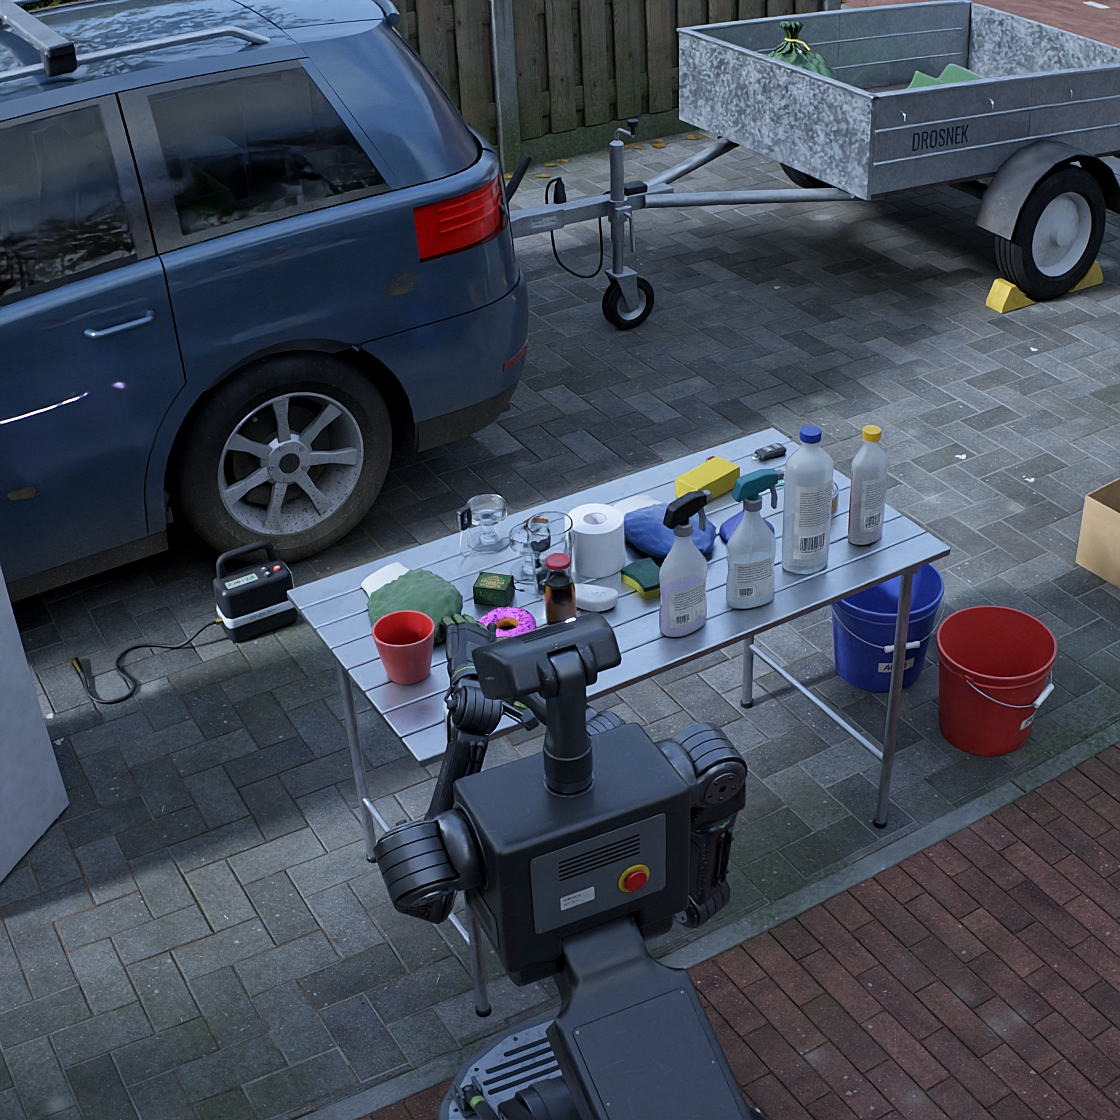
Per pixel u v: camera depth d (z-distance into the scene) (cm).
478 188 416.8
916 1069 279.1
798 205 661.4
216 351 393.9
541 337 558.4
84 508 395.8
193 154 518.4
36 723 339.4
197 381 394.7
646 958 213.2
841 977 300.9
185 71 380.8
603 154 731.7
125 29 404.7
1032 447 474.3
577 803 203.2
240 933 320.8
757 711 374.2
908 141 517.2
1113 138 568.9
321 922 322.9
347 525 440.6
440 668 275.7
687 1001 211.3
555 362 540.6
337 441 438.5
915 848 330.2
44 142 479.5
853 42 628.4
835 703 374.7
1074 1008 287.3
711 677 386.6
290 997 305.1
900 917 313.3
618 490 323.6
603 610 286.8
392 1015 300.1
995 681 337.9
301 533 435.0
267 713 384.3
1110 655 382.4
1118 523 399.3
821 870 327.4
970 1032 285.3
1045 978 294.9
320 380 414.4
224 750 372.9
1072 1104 267.4
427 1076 286.5
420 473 480.5
